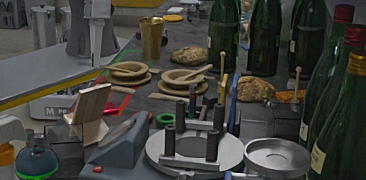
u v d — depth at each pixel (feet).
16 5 17.468
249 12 6.328
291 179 3.005
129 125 2.884
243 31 6.038
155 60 5.117
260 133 3.567
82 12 6.715
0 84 6.004
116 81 4.480
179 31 6.109
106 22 6.848
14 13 17.568
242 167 2.796
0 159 2.172
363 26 2.281
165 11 7.099
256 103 4.055
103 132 3.541
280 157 1.695
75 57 6.889
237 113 3.516
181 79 4.362
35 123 10.633
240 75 4.514
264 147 1.752
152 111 3.971
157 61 5.086
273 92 4.145
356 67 1.939
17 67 6.562
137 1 17.290
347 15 2.638
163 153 2.818
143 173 2.763
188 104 3.691
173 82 4.214
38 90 5.903
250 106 4.003
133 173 2.766
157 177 2.722
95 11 3.628
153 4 17.176
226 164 2.691
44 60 6.802
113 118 3.860
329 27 5.668
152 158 2.770
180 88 4.275
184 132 3.051
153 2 17.149
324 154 2.069
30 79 6.136
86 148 3.426
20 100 5.759
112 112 3.912
